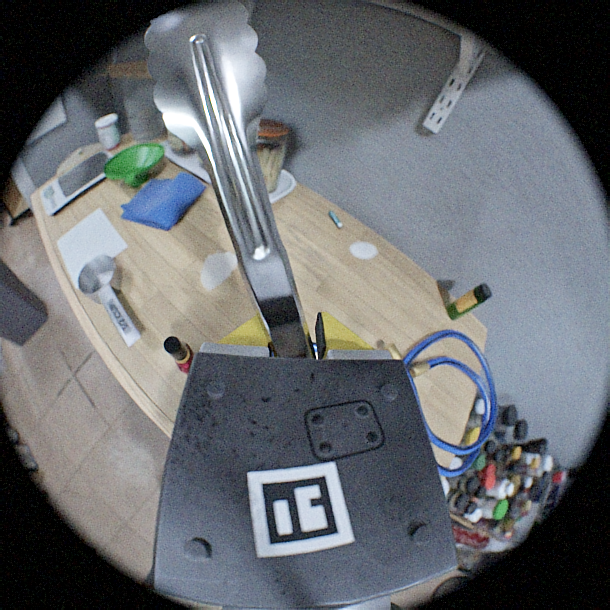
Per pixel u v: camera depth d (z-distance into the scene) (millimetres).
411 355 332
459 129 226
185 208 362
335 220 433
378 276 406
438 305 414
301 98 323
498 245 306
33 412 631
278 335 107
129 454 773
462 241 351
